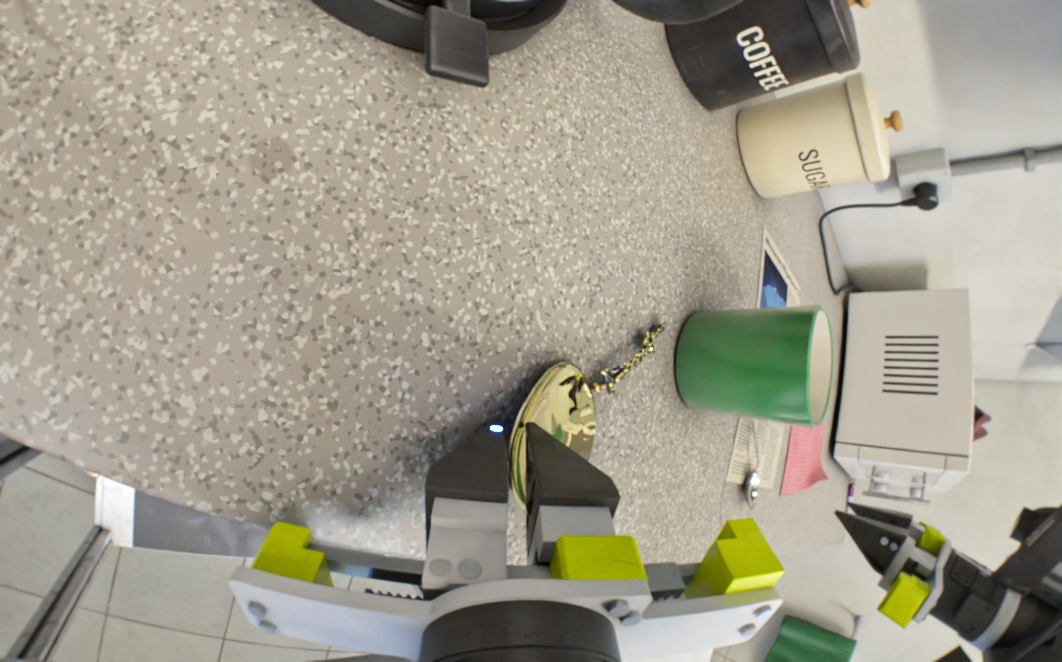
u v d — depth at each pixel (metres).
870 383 0.632
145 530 0.482
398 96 0.154
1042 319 0.562
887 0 0.299
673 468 0.276
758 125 0.354
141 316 0.097
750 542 0.107
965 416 0.471
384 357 0.151
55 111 0.075
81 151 0.082
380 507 0.146
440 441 0.164
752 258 0.378
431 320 0.164
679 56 0.294
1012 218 0.432
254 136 0.119
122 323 0.093
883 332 0.646
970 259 0.560
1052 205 0.364
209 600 0.696
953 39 0.289
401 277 0.156
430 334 0.163
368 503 0.143
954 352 0.523
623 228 0.243
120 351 0.092
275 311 0.126
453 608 0.082
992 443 0.814
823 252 0.616
